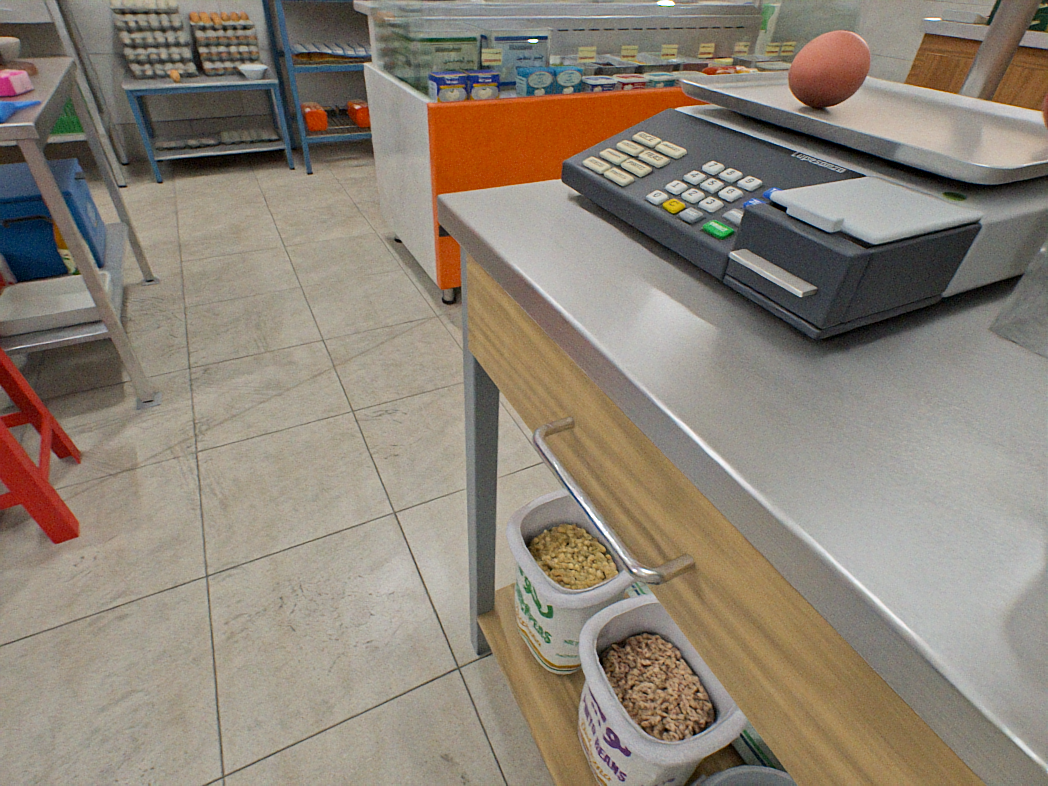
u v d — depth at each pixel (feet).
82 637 3.504
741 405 1.022
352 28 11.012
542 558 2.786
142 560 3.947
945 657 0.663
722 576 1.043
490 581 3.061
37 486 3.759
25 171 5.535
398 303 6.871
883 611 0.711
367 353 6.019
